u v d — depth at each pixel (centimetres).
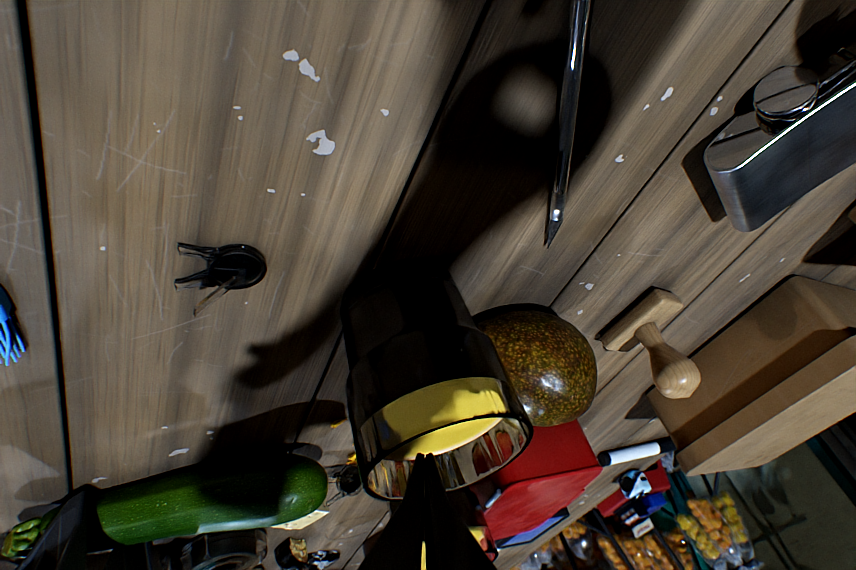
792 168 29.9
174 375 30.9
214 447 38.1
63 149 19.5
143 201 22.0
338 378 36.4
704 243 37.9
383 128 22.9
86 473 35.6
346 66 20.4
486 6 20.6
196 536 48.8
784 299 45.7
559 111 24.8
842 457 306.9
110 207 21.7
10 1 15.9
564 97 23.9
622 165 29.3
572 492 54.2
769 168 29.0
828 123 27.8
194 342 29.3
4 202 20.3
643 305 40.0
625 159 29.0
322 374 35.5
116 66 18.0
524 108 24.4
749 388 47.3
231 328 29.4
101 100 18.6
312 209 25.0
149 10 17.1
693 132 29.1
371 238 27.6
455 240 29.7
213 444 37.8
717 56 25.6
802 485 319.9
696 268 40.2
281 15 18.4
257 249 25.8
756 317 47.5
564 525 93.6
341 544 63.5
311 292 29.2
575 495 55.9
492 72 22.5
